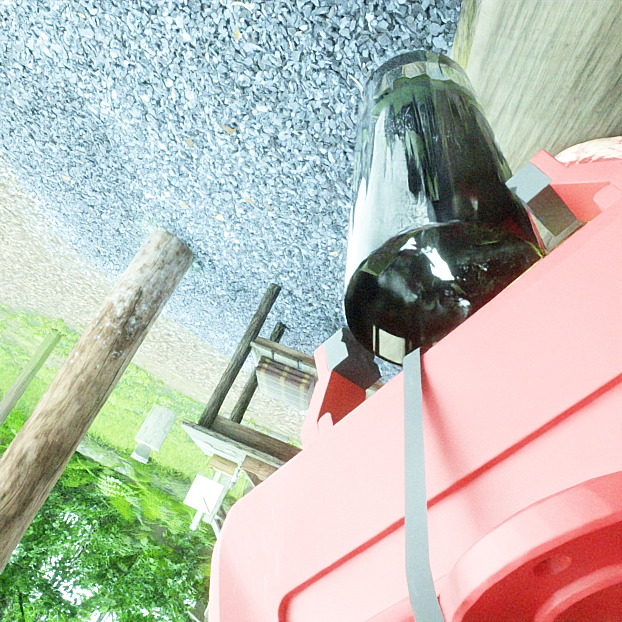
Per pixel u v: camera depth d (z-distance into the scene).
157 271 2.249
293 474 0.154
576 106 0.298
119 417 8.069
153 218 2.255
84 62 1.587
